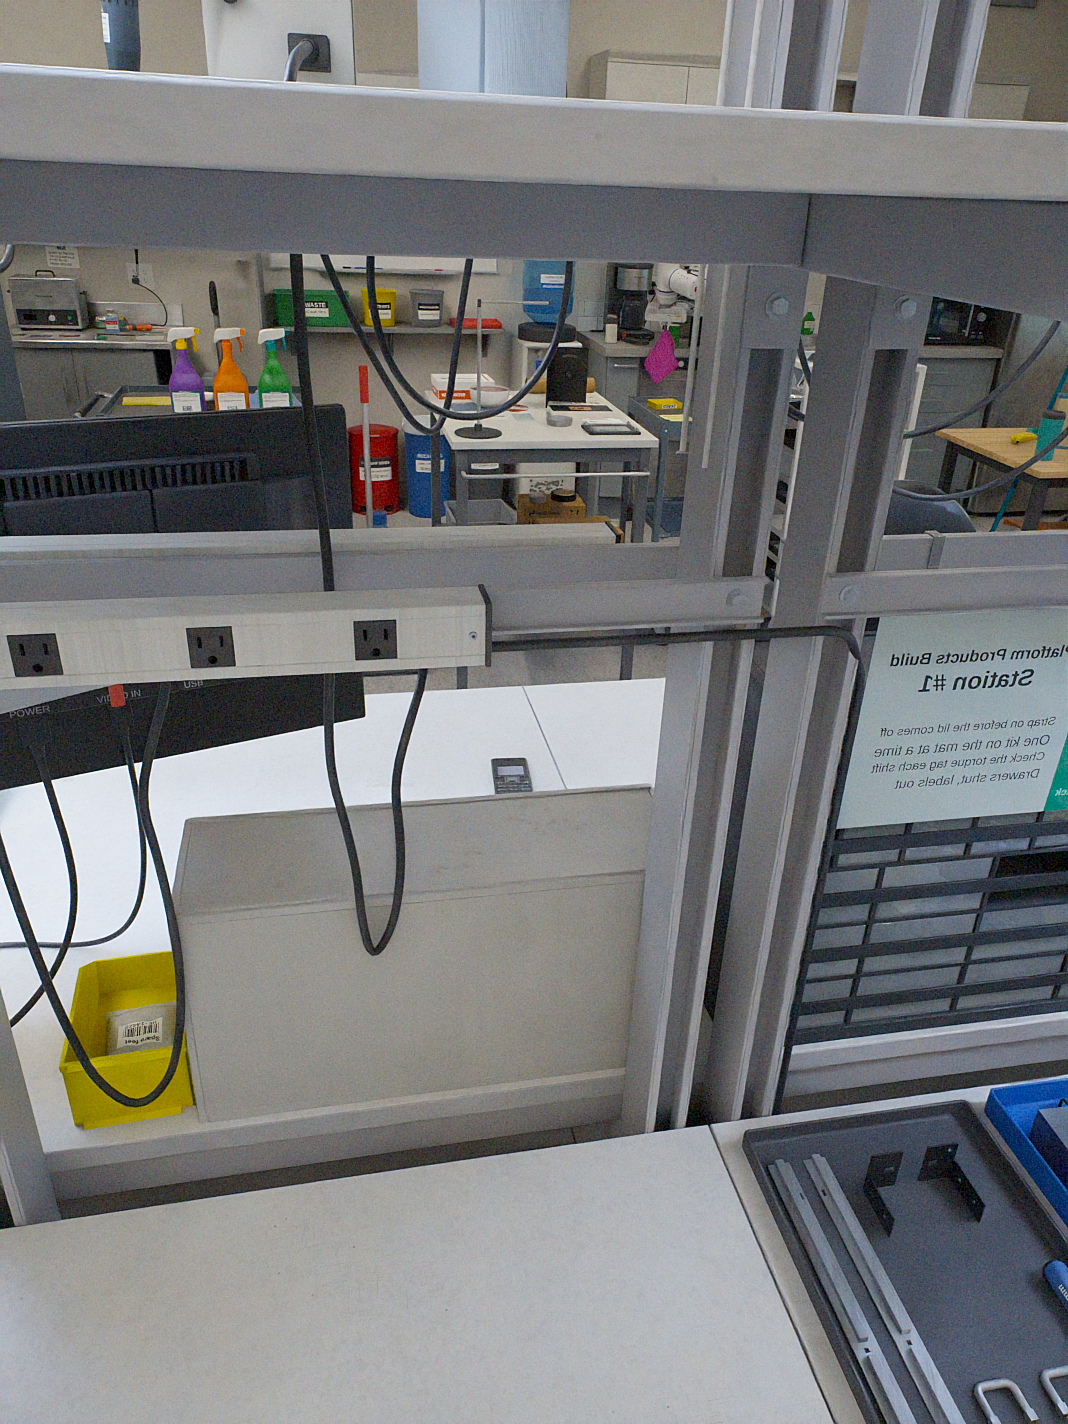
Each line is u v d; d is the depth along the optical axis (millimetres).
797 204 547
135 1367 772
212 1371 771
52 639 602
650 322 5637
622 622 718
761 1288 843
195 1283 830
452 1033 977
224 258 5098
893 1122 992
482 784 1524
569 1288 837
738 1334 809
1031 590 775
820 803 835
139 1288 825
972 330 5525
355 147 255
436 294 5177
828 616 743
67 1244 857
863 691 803
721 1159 952
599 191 525
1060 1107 968
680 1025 968
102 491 912
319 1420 744
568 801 1040
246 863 928
